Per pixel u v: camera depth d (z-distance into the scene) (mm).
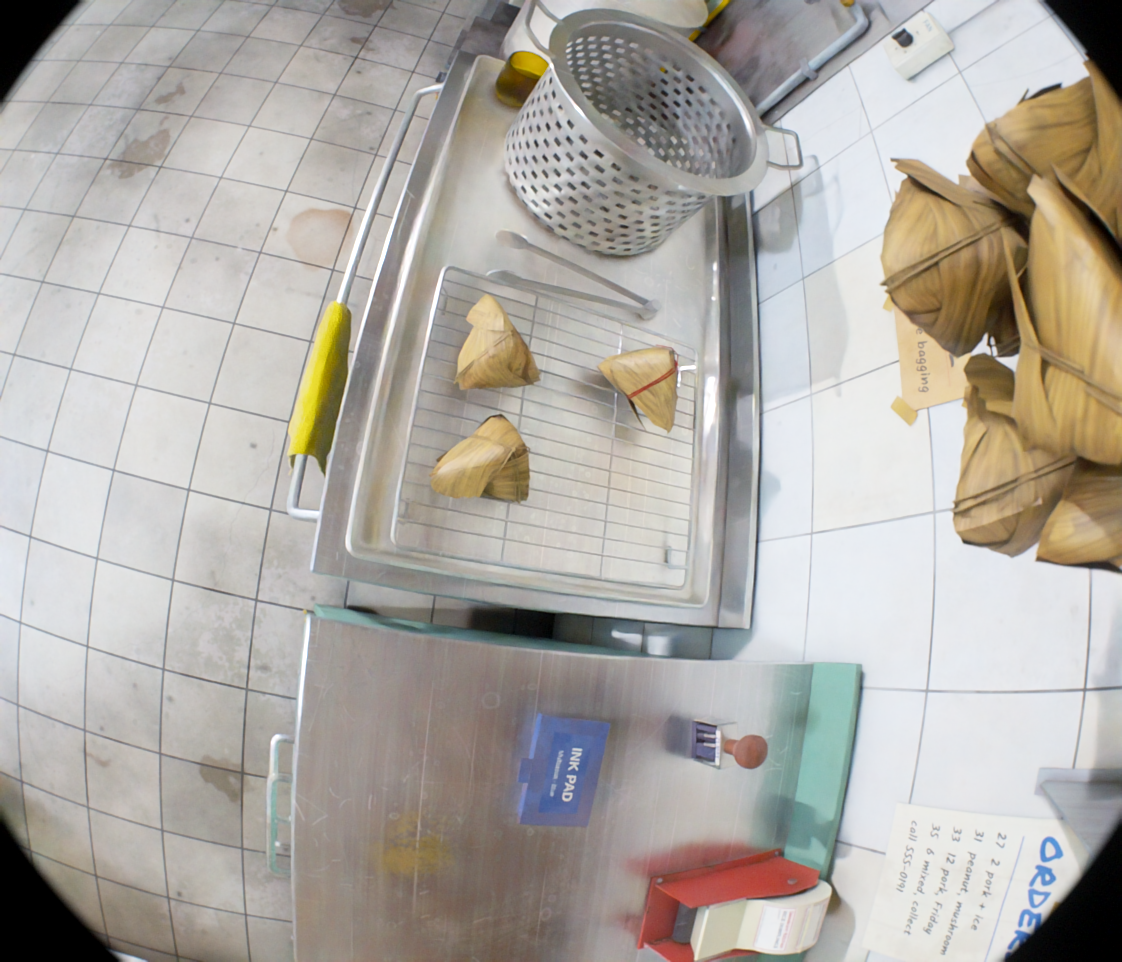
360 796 425
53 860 722
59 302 1012
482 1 1337
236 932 897
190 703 1019
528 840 476
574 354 835
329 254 1353
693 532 863
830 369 777
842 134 799
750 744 490
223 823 977
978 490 227
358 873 404
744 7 1124
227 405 1186
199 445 1142
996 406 235
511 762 487
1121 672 313
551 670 522
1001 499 217
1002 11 461
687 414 860
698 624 838
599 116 634
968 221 219
